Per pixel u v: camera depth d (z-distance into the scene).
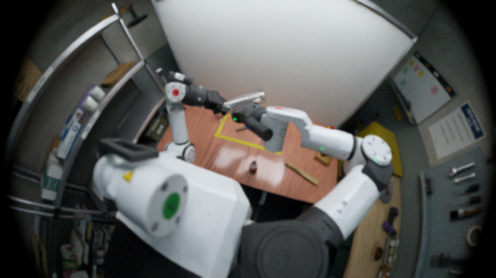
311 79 0.698
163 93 0.896
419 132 0.491
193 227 0.152
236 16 0.459
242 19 0.471
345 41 0.395
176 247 0.132
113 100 0.697
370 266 0.412
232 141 0.958
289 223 0.136
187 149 0.449
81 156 0.492
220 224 0.158
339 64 0.524
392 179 0.652
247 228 0.147
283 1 0.337
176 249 0.130
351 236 0.580
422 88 0.409
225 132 0.991
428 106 0.375
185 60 0.813
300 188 0.811
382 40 0.276
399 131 0.733
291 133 0.989
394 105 0.804
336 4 0.259
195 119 1.051
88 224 0.394
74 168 0.429
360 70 0.484
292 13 0.380
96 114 0.393
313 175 0.847
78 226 0.318
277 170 0.866
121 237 0.119
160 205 0.081
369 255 0.450
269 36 0.534
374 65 0.409
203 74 0.929
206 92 0.452
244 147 0.938
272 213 1.379
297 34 0.474
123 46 0.555
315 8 0.318
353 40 0.368
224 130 0.999
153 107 0.859
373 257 0.427
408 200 0.498
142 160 0.089
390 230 0.457
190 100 0.398
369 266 0.414
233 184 0.219
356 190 0.164
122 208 0.066
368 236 0.508
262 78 0.830
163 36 0.882
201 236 0.146
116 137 0.748
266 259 0.108
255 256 0.115
